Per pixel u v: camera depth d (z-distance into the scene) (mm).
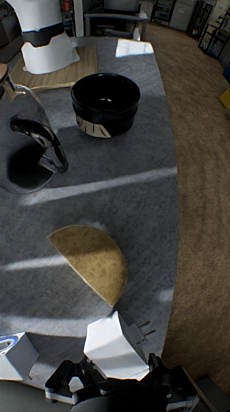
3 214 239
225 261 1090
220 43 1787
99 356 130
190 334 936
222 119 1488
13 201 245
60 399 61
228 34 1348
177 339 928
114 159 268
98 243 208
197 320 968
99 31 1032
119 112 207
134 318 208
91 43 400
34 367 173
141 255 233
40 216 241
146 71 348
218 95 1635
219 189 1243
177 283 1048
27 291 212
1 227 234
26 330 194
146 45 414
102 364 127
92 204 249
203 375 786
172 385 83
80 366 112
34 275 219
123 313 210
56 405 132
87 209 246
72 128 283
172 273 227
